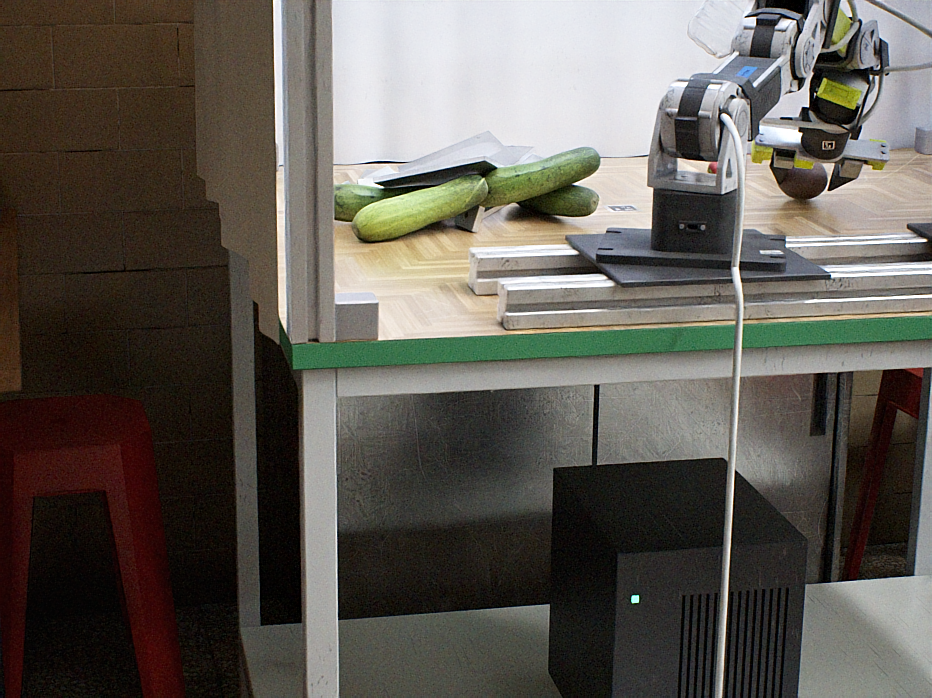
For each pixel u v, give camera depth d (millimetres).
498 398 2781
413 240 2028
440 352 1641
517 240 2034
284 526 2970
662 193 1720
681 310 1691
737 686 2184
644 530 2173
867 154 2178
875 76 2122
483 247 1813
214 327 3103
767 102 1806
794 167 2251
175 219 3036
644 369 1697
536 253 1789
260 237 1623
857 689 2428
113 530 2691
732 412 1651
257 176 1614
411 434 2763
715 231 1720
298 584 2844
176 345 3096
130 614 2722
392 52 2479
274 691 2406
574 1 2508
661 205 1724
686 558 2122
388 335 1642
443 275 1868
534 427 2809
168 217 3032
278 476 3009
